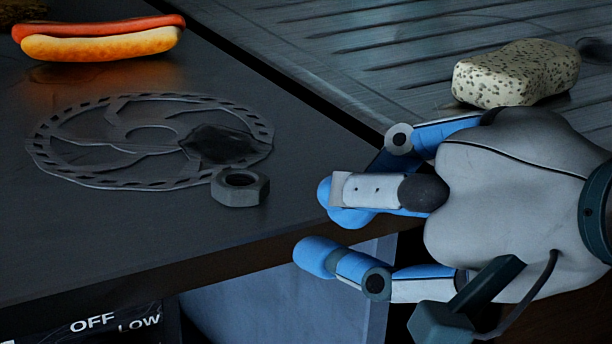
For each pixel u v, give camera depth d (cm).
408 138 50.6
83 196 61.3
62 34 77.8
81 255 55.6
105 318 59.8
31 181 62.8
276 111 72.4
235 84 76.5
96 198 61.1
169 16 79.9
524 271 43.4
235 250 57.5
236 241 57.3
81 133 68.8
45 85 75.8
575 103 77.5
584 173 41.5
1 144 67.2
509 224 41.4
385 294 49.9
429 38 89.8
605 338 86.8
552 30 92.3
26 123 70.0
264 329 90.2
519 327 78.5
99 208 60.1
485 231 41.8
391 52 86.7
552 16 95.6
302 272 79.2
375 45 87.6
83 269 54.4
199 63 80.0
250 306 91.1
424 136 49.7
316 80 79.4
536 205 41.4
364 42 88.6
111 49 77.9
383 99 76.8
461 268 43.6
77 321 54.9
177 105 73.0
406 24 92.9
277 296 85.0
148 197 61.4
